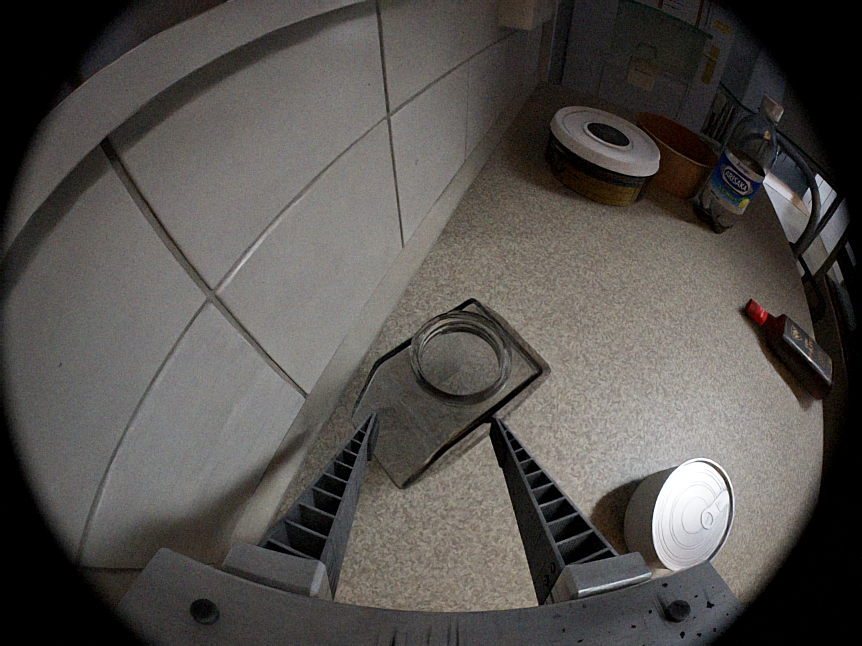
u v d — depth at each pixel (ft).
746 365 0.833
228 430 0.519
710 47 2.194
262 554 0.210
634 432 0.771
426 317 0.977
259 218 0.441
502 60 1.159
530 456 0.442
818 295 2.703
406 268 1.010
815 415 0.671
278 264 0.522
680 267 1.058
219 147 0.323
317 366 0.768
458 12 0.665
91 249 0.214
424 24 0.571
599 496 0.695
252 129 0.356
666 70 2.874
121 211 0.235
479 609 0.572
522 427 0.805
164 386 0.361
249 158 0.375
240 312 0.474
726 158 0.927
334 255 0.673
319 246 0.612
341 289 0.751
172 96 0.229
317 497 0.336
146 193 0.257
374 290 0.919
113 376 0.275
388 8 0.448
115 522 0.277
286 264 0.542
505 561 0.634
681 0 1.895
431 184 1.009
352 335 0.868
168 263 0.320
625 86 3.423
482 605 0.577
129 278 0.272
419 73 0.660
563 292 1.009
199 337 0.406
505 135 1.498
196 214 0.334
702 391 0.808
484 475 0.748
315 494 0.336
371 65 0.503
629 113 1.770
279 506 0.702
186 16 0.182
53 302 0.182
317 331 0.717
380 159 0.684
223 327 0.447
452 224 1.166
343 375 0.851
